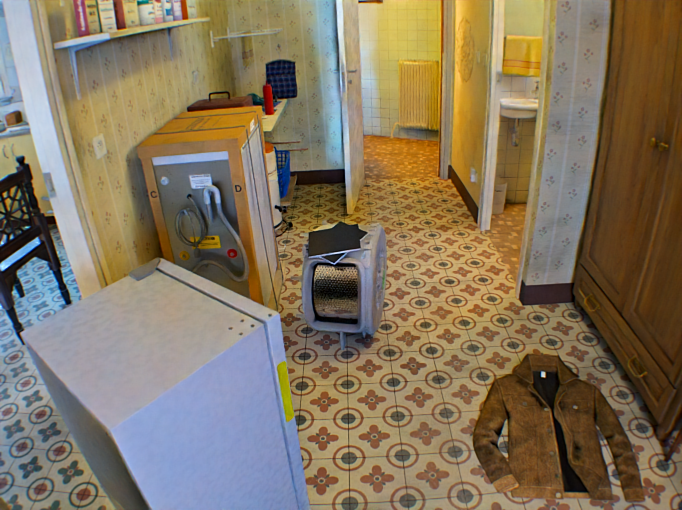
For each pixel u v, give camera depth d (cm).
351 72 314.3
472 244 315.4
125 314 111.8
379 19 492.7
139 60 195.2
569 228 229.7
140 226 198.0
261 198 237.0
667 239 156.4
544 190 219.7
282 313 257.6
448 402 195.9
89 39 128.7
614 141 189.3
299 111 393.8
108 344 101.7
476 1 292.3
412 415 191.0
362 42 513.3
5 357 228.6
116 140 175.9
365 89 539.2
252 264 212.3
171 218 201.4
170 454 93.4
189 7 218.0
